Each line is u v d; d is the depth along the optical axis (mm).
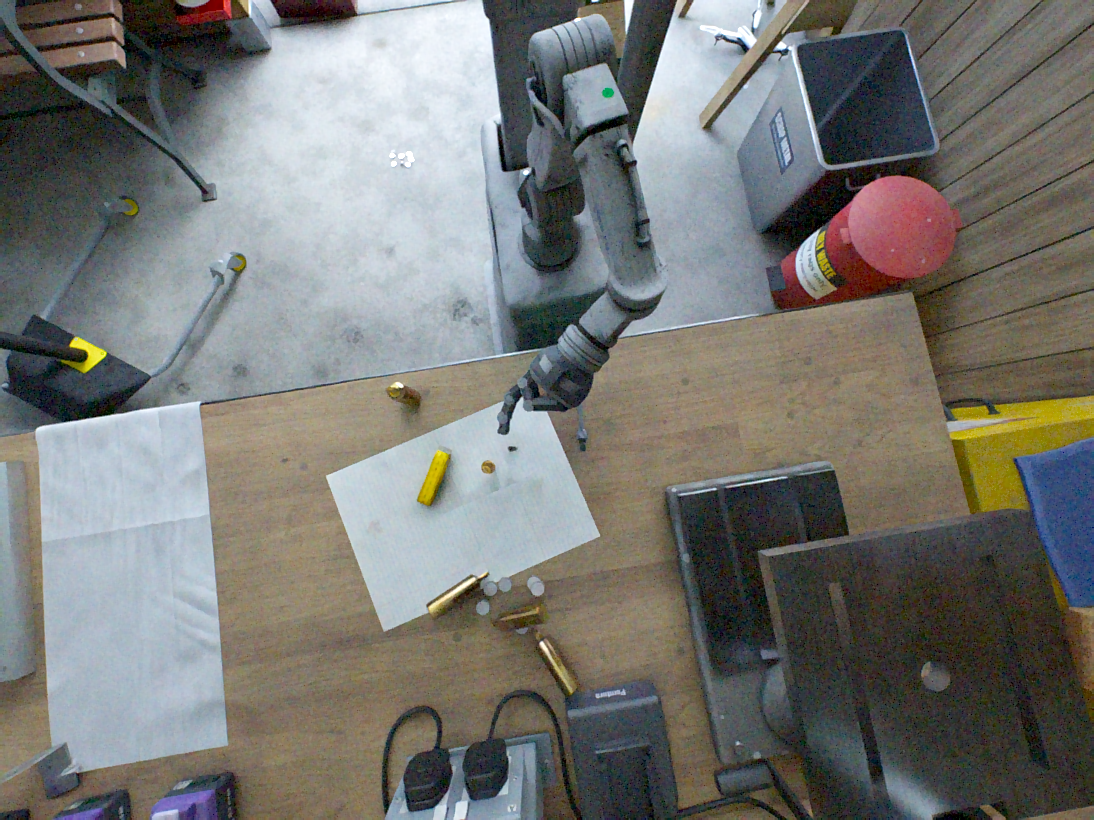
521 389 466
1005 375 1127
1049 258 996
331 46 1617
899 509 560
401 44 1619
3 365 1485
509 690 535
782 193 1342
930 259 1101
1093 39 867
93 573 547
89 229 1538
